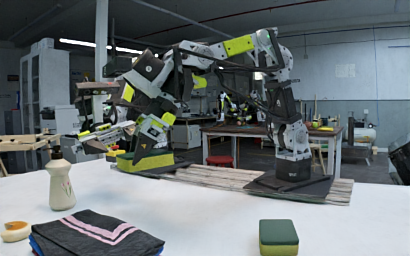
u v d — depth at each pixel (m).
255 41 0.640
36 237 0.391
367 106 4.900
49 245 0.370
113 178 0.941
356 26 4.840
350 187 0.687
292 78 5.749
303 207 0.623
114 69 0.458
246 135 2.824
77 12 4.027
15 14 4.048
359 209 0.574
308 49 5.487
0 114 5.604
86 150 0.622
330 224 0.514
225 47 0.594
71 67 7.214
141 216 0.602
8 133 3.553
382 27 4.550
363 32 4.800
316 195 0.632
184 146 5.997
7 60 5.676
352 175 3.306
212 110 7.279
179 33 6.347
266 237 0.426
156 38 6.741
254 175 0.926
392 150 1.832
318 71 5.412
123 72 0.476
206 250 0.446
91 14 4.589
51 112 2.715
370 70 4.806
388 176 3.099
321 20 5.190
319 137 2.397
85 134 0.661
